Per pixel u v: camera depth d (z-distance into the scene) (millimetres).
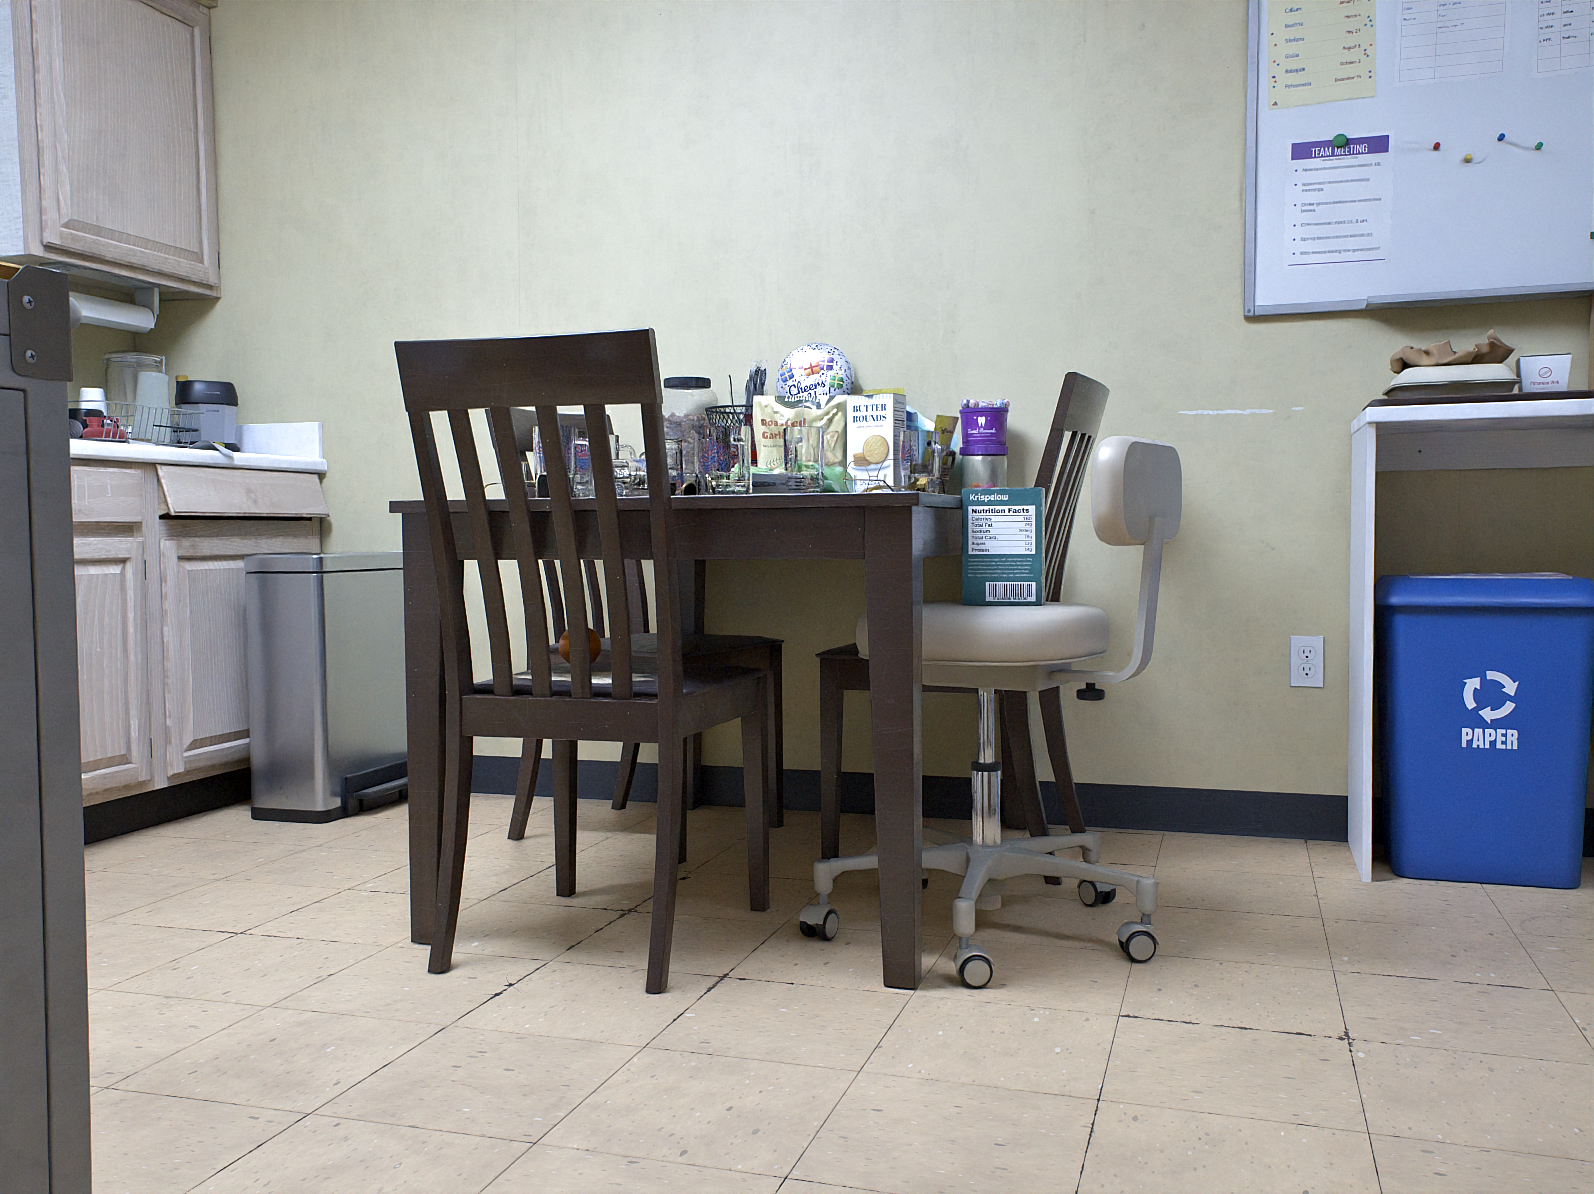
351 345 3794
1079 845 2543
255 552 3566
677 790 2155
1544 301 2912
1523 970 2190
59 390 985
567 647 2469
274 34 3814
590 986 2137
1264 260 3058
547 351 2033
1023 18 3203
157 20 3662
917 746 2109
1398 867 2763
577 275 3578
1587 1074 1781
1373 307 2989
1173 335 3138
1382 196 2980
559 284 3595
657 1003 2057
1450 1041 1891
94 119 3463
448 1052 1876
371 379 3780
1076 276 3196
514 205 3622
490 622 2223
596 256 3559
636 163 3513
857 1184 1486
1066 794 3067
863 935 2389
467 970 2224
